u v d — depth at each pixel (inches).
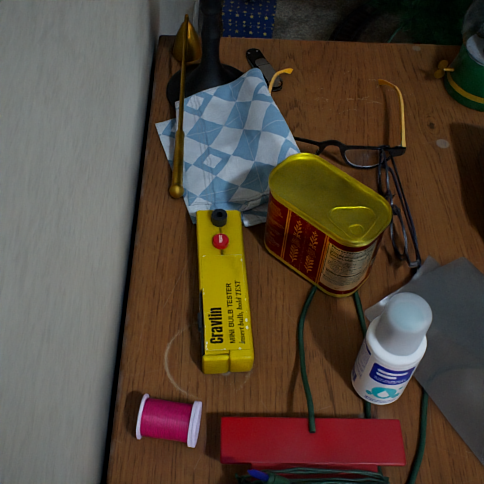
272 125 24.67
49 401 13.00
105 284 19.27
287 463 18.07
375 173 26.24
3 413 10.16
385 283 23.05
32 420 11.81
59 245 13.52
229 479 18.73
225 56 30.28
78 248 15.39
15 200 10.51
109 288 20.02
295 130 27.52
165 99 28.31
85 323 16.43
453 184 26.07
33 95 11.38
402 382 18.99
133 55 24.21
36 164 11.67
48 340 12.81
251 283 22.79
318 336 21.66
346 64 30.33
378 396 19.65
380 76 29.92
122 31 21.39
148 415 18.57
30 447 11.72
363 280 22.47
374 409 20.21
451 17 55.50
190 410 18.71
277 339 21.52
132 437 19.33
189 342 21.30
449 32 54.41
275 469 17.94
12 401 10.61
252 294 22.52
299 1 82.53
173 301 22.21
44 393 12.60
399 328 17.29
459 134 27.84
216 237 22.41
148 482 18.57
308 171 21.62
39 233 11.98
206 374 20.65
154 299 22.22
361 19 80.66
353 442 18.50
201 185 25.08
